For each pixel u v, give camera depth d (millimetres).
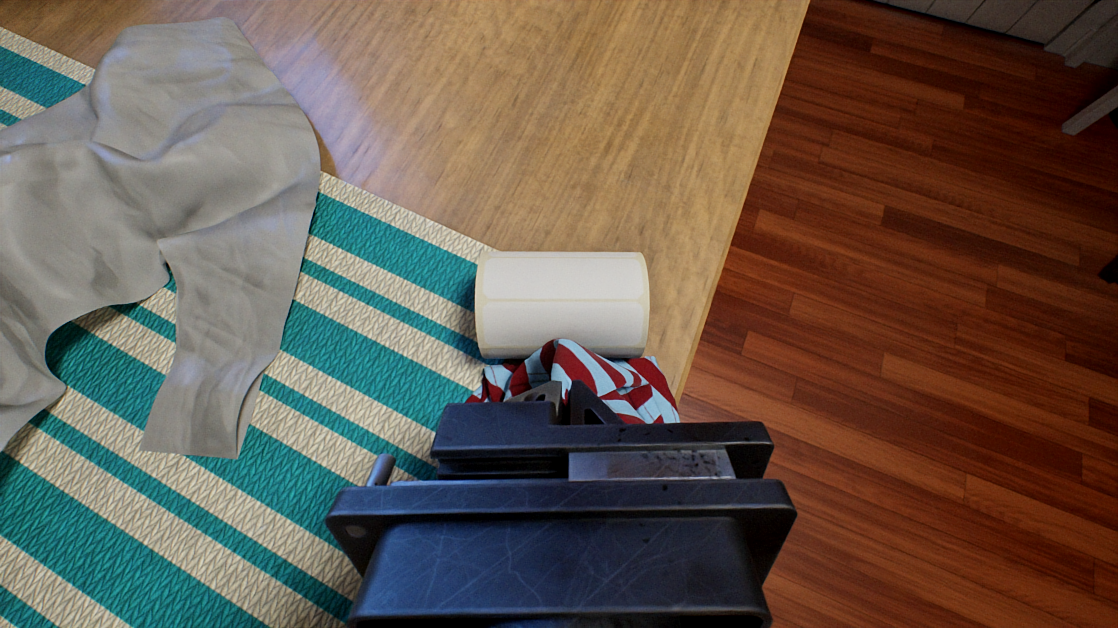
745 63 320
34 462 223
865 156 1197
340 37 330
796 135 1223
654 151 293
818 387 978
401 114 304
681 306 254
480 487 97
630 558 87
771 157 1197
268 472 221
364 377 238
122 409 232
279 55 324
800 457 927
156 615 200
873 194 1155
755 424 109
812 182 1168
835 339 1017
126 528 213
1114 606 834
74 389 236
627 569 85
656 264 264
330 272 260
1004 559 861
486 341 200
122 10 340
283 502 216
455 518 94
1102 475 914
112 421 230
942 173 1177
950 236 1111
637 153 292
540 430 110
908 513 889
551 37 330
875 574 852
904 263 1085
